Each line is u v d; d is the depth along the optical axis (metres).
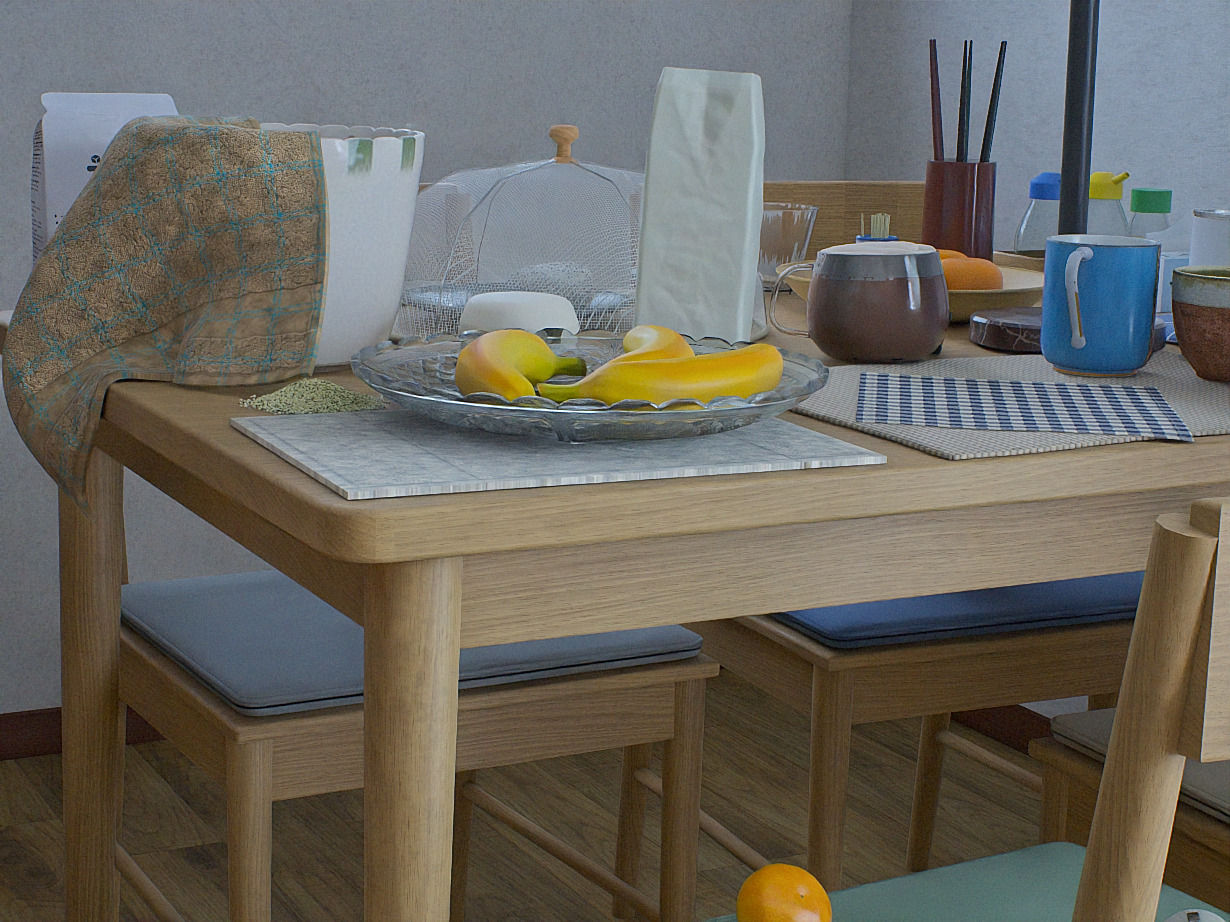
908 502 1.244
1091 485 1.304
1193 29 2.592
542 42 2.994
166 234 1.457
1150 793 0.802
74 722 1.794
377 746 1.183
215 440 1.262
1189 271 1.594
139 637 1.896
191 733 1.788
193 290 1.472
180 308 1.484
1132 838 0.808
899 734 3.026
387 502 1.113
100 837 1.819
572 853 2.077
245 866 1.699
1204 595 0.779
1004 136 2.918
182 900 2.395
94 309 1.483
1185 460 1.334
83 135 1.656
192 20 2.768
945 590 1.344
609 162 3.075
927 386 1.503
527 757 1.814
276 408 1.356
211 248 1.453
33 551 2.799
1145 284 1.552
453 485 1.136
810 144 3.221
